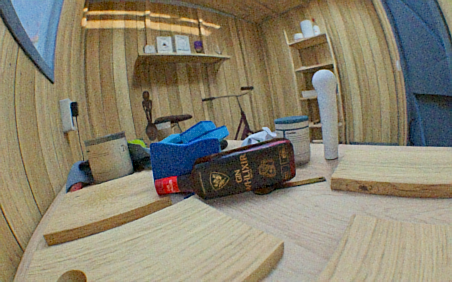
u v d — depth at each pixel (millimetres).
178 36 1320
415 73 458
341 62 1493
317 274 72
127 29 1155
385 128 1251
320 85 231
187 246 105
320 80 227
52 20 277
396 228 60
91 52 988
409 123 624
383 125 1265
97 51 1020
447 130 183
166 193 198
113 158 309
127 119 1224
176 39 1310
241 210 171
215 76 1708
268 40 2162
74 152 544
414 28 285
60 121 411
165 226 133
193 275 78
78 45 827
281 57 2088
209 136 382
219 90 1789
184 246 106
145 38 1269
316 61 1729
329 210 132
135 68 1242
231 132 1896
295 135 252
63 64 467
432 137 313
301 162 258
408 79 583
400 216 79
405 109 745
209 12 1683
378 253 53
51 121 320
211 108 1728
